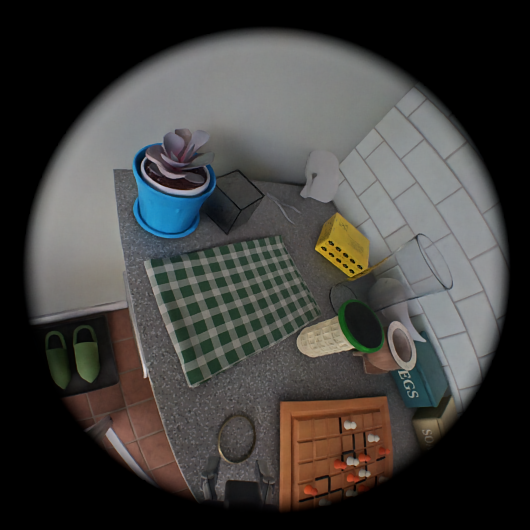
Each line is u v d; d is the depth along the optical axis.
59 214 0.412
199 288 0.339
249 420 0.285
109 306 0.947
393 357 0.353
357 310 0.303
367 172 0.590
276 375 0.342
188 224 0.362
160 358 0.273
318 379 0.376
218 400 0.284
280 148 0.515
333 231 0.519
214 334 0.318
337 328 0.308
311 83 0.377
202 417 0.264
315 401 0.334
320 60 0.334
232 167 0.515
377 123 0.538
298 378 0.358
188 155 0.269
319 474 0.278
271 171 0.581
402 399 0.458
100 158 0.353
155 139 0.371
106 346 0.928
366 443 0.340
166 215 0.309
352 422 0.329
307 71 0.350
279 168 0.581
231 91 0.343
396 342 0.424
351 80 0.392
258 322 0.364
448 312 0.474
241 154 0.488
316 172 0.616
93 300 0.855
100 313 0.981
